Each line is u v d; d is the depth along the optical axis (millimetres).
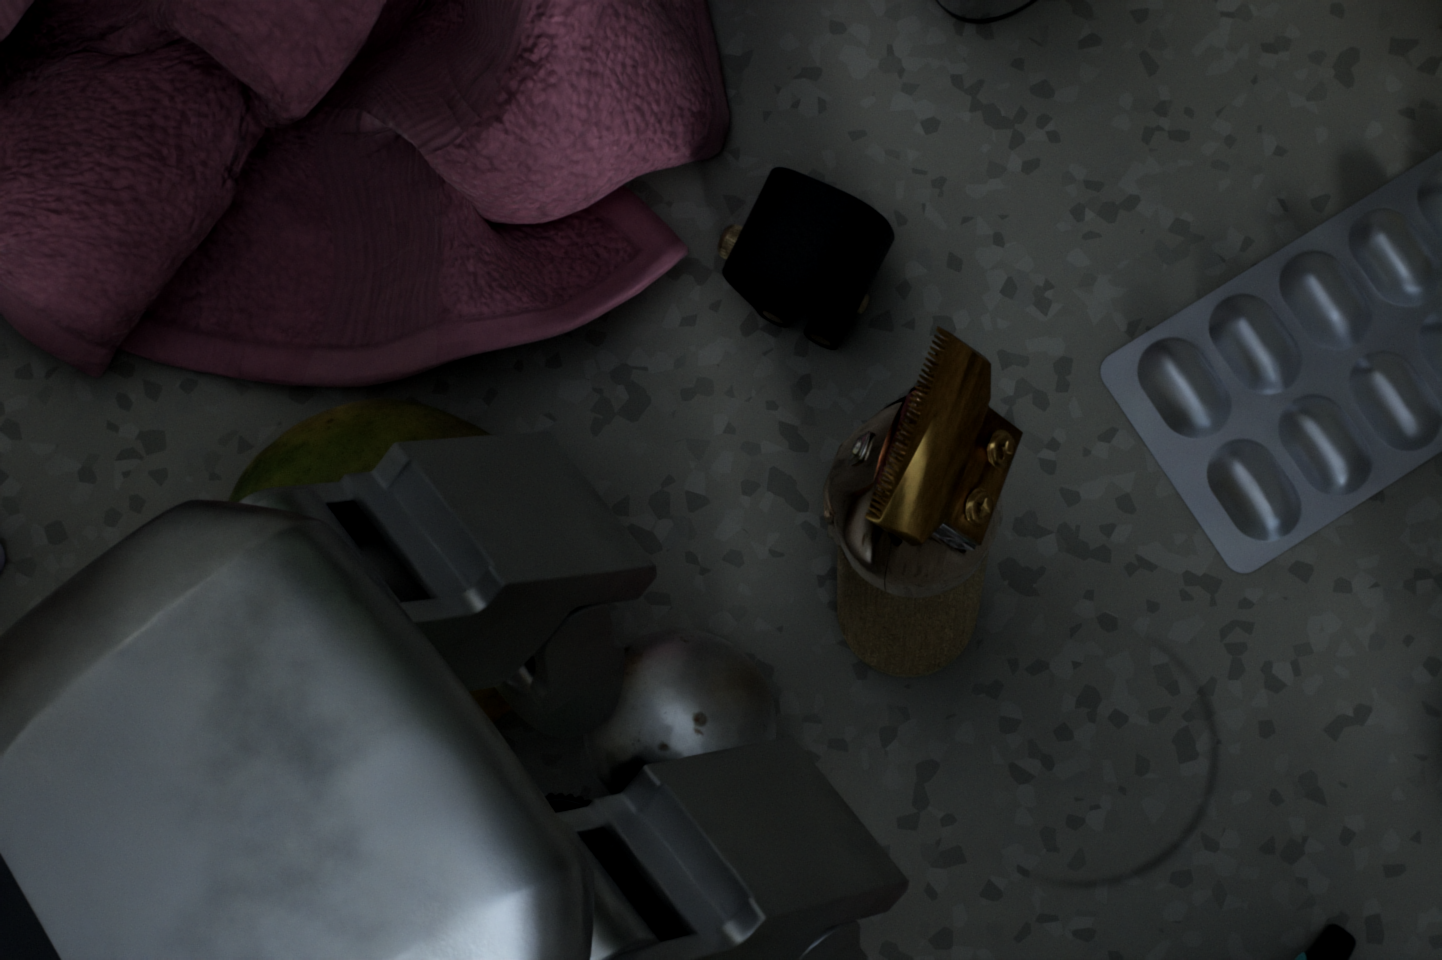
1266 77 901
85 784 457
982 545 766
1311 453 872
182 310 889
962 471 730
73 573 878
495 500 510
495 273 866
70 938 448
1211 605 869
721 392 885
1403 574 869
